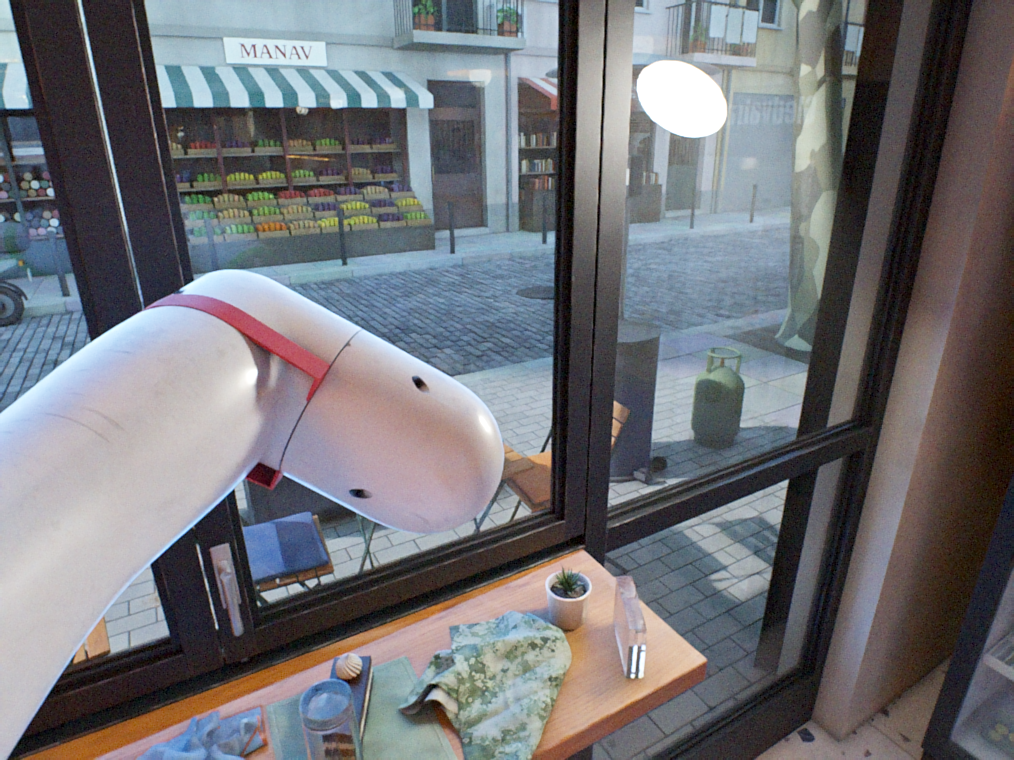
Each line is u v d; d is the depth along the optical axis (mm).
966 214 1360
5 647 191
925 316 1478
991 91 1273
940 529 1797
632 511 1247
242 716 829
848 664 1849
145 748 784
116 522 243
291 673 900
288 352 341
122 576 249
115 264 663
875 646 1827
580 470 1114
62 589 216
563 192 930
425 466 356
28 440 236
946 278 1421
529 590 1064
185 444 279
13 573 201
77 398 259
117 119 624
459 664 872
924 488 1647
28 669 199
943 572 1924
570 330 1005
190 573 812
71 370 275
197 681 885
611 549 1222
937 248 1426
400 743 792
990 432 1764
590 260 980
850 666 1844
